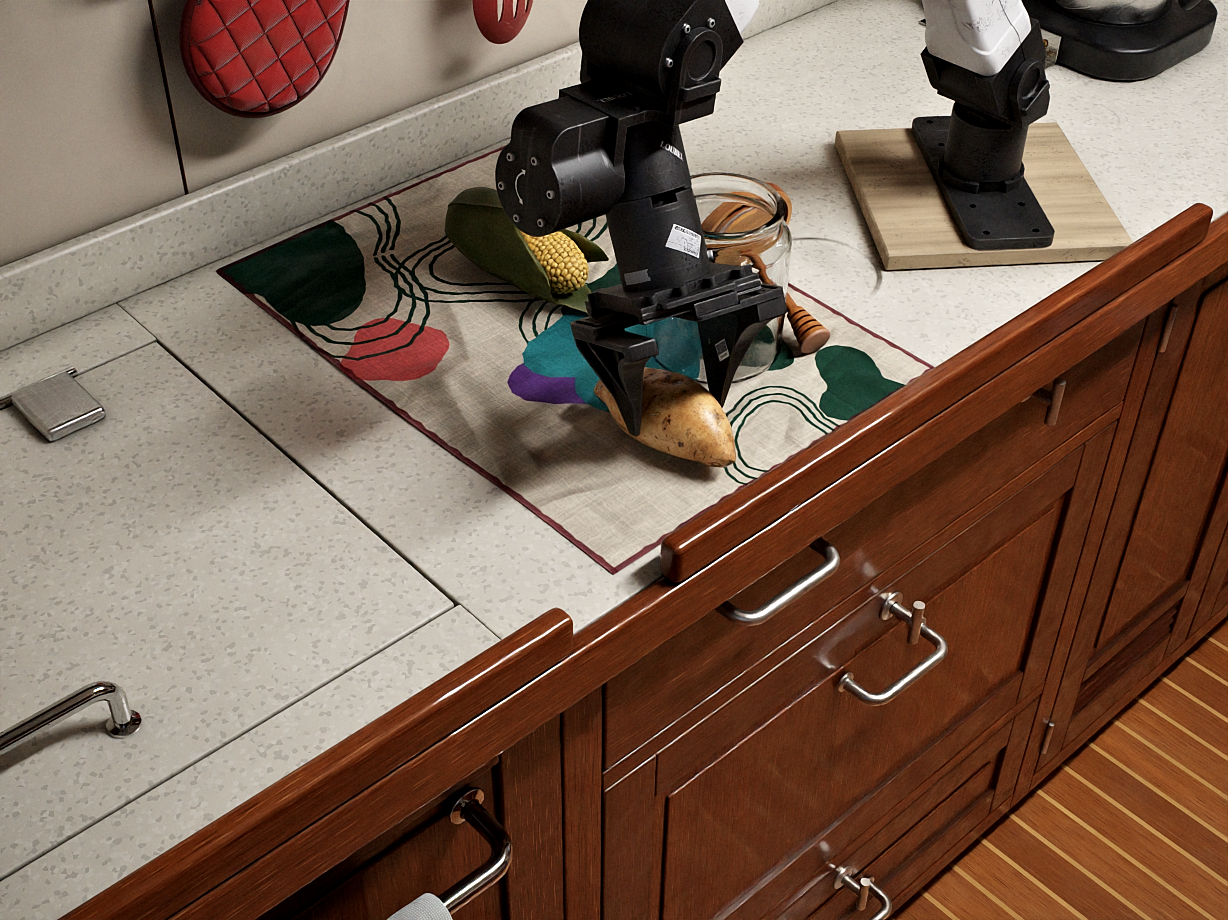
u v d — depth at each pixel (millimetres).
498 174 926
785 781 1347
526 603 960
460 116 1342
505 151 914
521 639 891
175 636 936
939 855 1739
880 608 1296
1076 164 1339
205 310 1192
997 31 1159
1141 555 1710
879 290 1221
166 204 1194
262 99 1147
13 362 1140
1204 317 1482
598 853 1165
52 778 856
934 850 1718
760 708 1233
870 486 1077
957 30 1152
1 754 826
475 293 1210
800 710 1295
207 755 872
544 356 1149
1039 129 1385
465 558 989
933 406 1084
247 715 891
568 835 1119
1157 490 1639
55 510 1020
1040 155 1350
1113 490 1538
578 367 1139
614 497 1033
